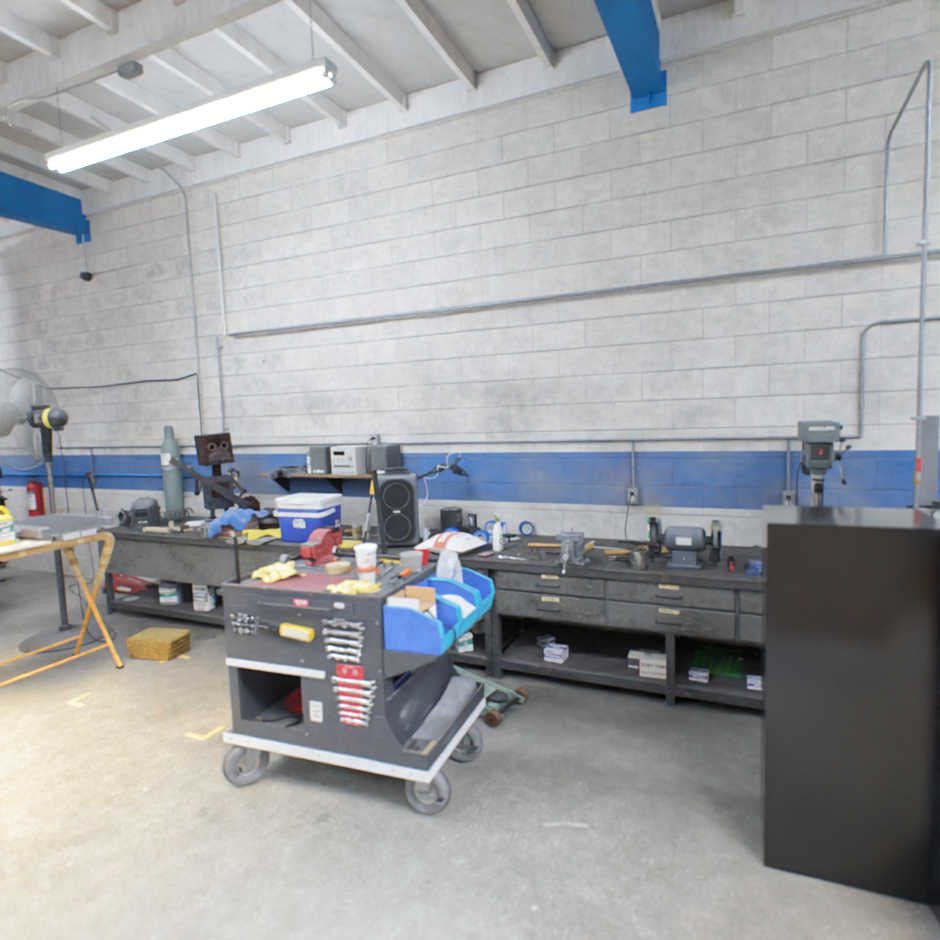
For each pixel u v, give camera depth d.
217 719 3.651
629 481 4.408
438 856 2.454
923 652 2.062
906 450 3.688
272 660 2.794
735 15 3.773
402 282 5.030
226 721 3.622
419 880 2.331
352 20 3.963
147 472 6.573
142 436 6.550
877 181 3.617
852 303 3.730
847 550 2.121
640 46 3.530
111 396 6.698
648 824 2.598
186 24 3.620
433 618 2.503
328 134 5.137
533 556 4.035
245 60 4.360
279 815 2.744
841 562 2.132
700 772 2.952
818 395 3.855
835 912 2.118
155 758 3.249
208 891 2.314
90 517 4.390
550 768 3.030
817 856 2.259
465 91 4.591
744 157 3.897
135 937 2.118
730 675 3.697
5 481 7.711
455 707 3.036
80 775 3.115
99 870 2.444
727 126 3.920
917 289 3.588
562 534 3.718
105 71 4.035
